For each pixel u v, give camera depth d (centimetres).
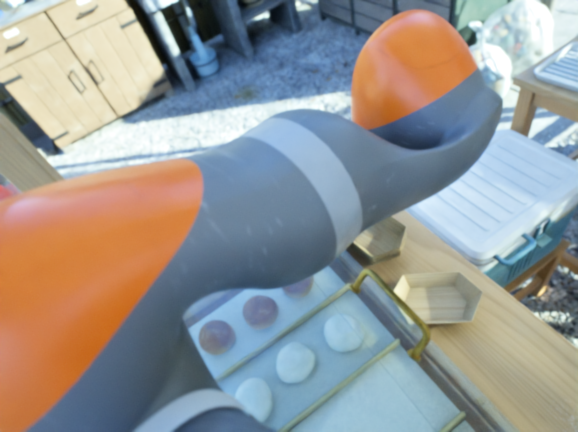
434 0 206.5
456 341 52.0
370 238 62.7
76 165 266.7
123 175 23.2
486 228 89.7
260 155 28.0
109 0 236.3
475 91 37.1
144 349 21.4
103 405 20.1
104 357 19.6
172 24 311.7
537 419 44.5
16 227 18.7
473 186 98.2
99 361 19.5
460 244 89.5
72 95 255.6
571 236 147.0
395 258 62.2
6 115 266.6
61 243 18.6
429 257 60.8
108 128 288.1
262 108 255.0
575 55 102.1
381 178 31.5
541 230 92.4
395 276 60.3
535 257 108.3
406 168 32.6
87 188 21.4
